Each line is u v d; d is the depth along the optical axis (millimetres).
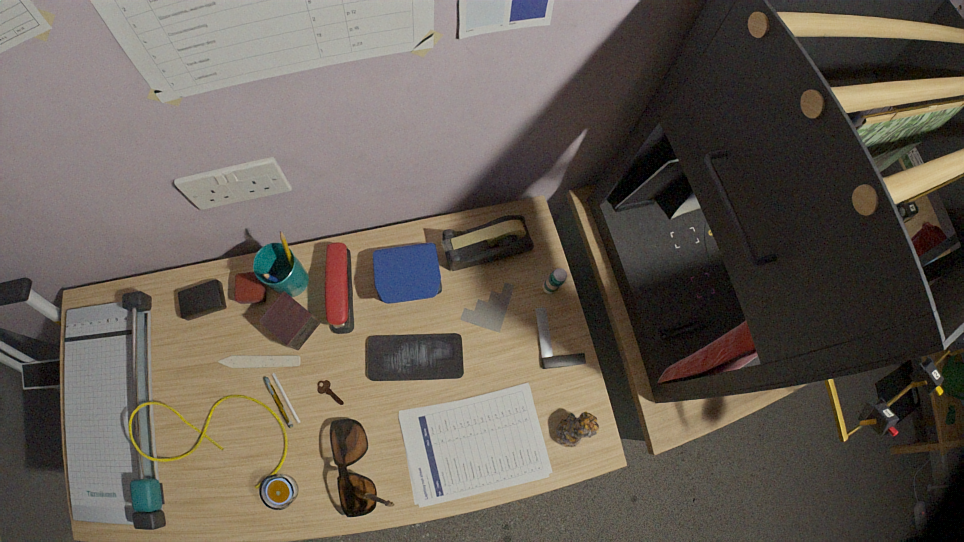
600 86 583
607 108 637
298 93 480
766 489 1166
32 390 1334
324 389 685
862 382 1281
